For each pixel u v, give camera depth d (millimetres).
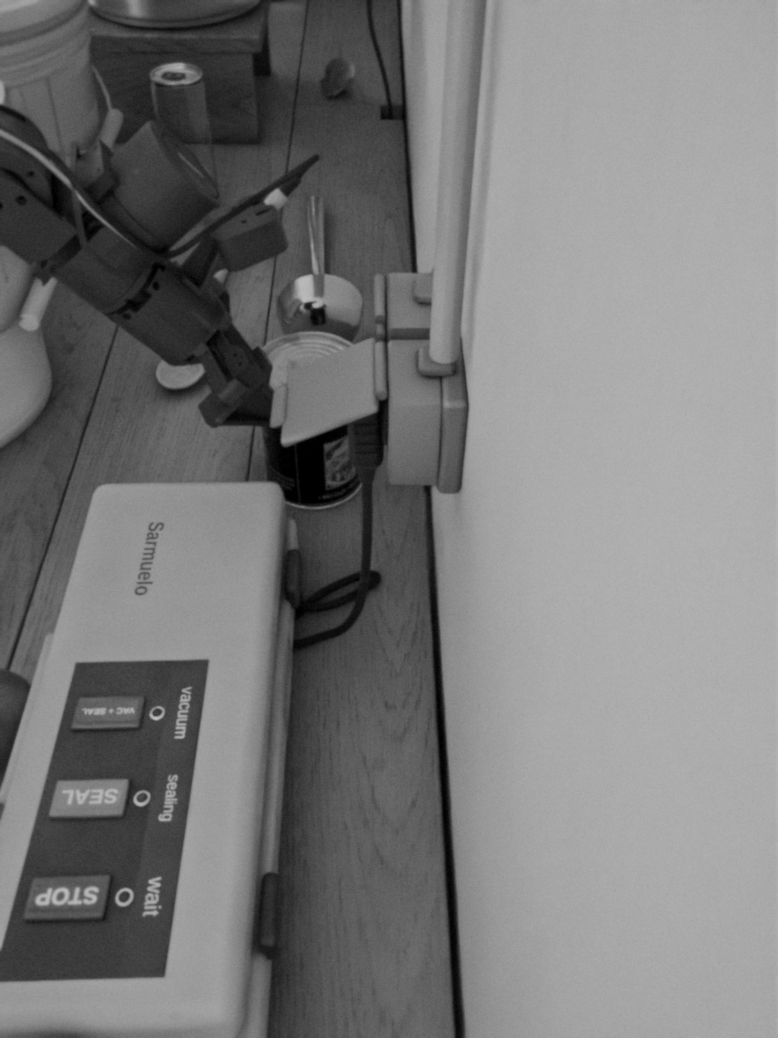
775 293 122
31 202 558
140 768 540
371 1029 525
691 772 155
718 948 143
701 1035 151
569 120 249
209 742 552
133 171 580
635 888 188
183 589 632
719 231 142
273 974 544
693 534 153
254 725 561
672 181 164
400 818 610
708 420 146
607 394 209
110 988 460
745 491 132
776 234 122
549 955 279
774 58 123
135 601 625
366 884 580
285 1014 530
